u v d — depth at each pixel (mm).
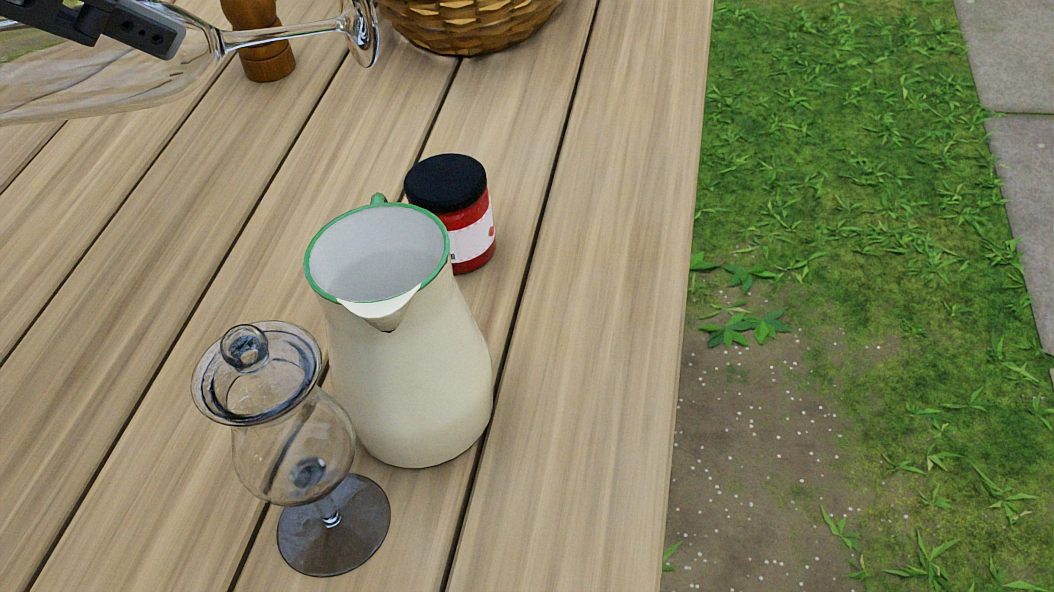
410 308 493
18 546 577
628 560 536
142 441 628
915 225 1760
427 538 557
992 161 1876
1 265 772
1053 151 1879
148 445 625
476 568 540
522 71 918
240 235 786
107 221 807
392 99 901
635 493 567
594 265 713
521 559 542
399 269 582
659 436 596
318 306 706
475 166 686
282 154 854
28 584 562
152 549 567
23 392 668
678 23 958
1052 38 2169
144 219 800
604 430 602
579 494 570
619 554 539
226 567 554
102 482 606
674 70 896
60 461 621
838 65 2166
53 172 861
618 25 965
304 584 542
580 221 751
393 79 927
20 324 719
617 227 742
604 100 870
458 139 845
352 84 927
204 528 575
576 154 814
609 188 777
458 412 559
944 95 2048
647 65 907
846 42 2237
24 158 882
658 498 563
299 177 824
